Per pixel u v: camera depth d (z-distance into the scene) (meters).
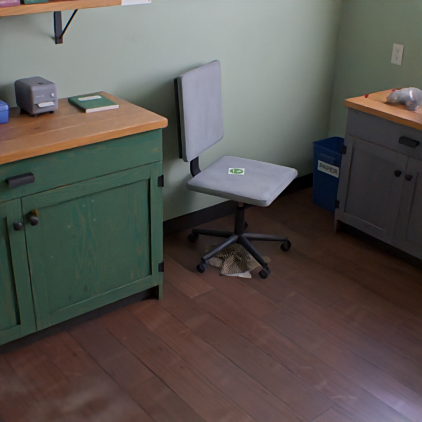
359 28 3.695
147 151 2.555
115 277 2.701
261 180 3.097
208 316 2.832
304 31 3.629
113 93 2.961
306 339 2.692
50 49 2.674
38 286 2.449
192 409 2.292
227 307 2.900
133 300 2.906
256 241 3.486
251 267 3.227
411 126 2.953
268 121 3.710
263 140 3.742
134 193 2.601
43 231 2.383
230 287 3.055
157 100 3.140
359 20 3.680
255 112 3.613
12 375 2.424
